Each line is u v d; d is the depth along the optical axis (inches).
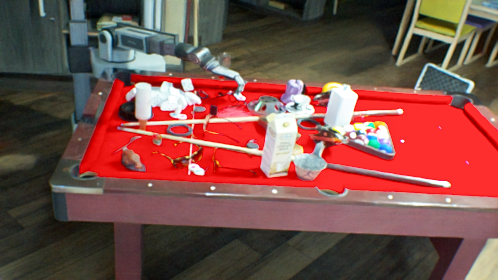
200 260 95.41
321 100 92.06
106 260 93.08
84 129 75.16
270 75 176.22
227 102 90.82
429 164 78.88
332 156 78.12
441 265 87.80
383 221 68.74
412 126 89.71
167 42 90.88
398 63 196.47
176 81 93.31
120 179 65.25
